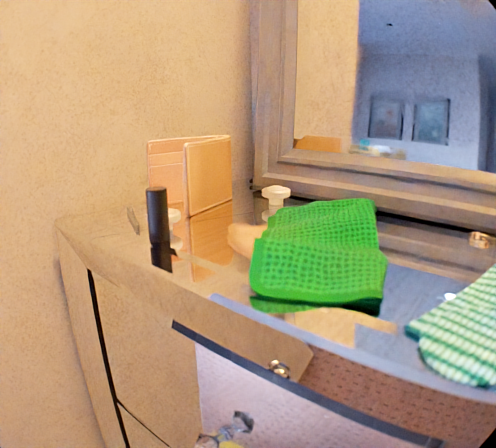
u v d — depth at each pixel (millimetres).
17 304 491
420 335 208
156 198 380
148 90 589
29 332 508
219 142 504
